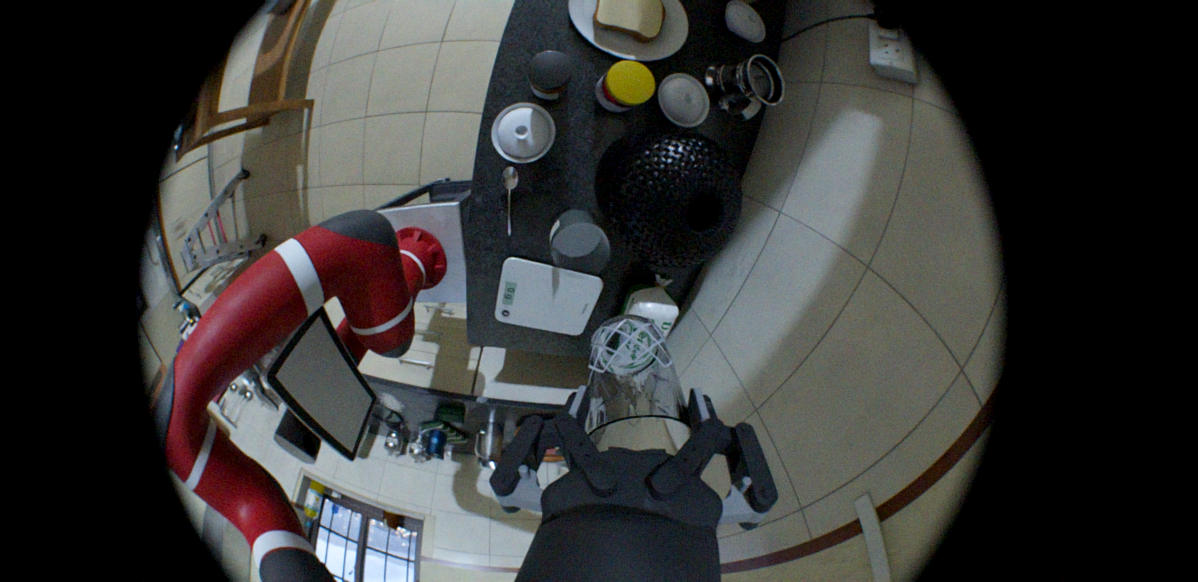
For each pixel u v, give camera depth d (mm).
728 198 303
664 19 208
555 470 1194
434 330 1071
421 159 981
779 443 272
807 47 130
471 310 569
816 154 223
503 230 460
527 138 314
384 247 295
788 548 165
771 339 338
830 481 159
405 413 855
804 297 279
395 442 940
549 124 317
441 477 980
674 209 312
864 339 169
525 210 440
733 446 111
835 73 110
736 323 427
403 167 983
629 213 347
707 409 141
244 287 99
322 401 243
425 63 657
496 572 678
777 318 331
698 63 266
